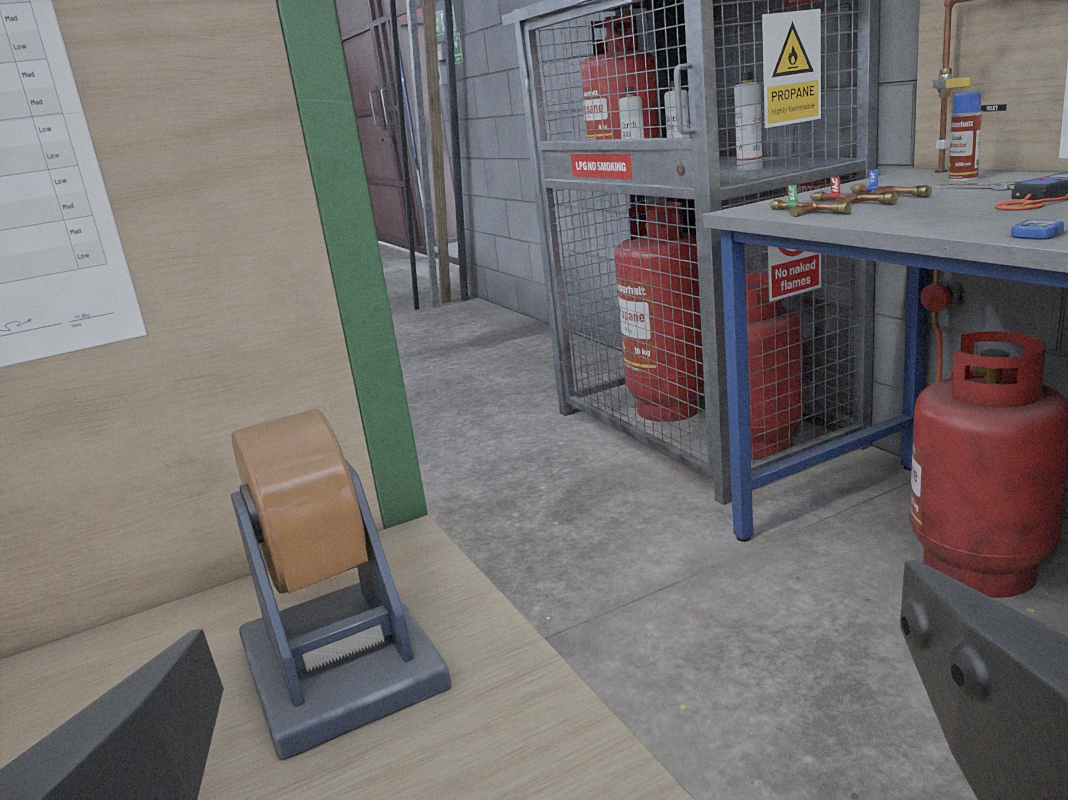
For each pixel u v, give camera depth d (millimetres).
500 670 498
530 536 2430
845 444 2337
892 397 2572
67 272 538
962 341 1905
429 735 454
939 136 2176
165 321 573
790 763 1526
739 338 2058
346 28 7512
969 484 1800
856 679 1709
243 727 479
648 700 1728
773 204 1908
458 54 4736
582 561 2267
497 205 4806
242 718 487
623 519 2456
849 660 1765
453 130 4829
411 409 3585
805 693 1690
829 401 2821
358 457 664
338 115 589
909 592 99
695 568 2166
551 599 2116
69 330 547
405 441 677
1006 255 1330
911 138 2277
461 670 503
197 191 561
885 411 2612
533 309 4737
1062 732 73
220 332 592
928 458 1872
